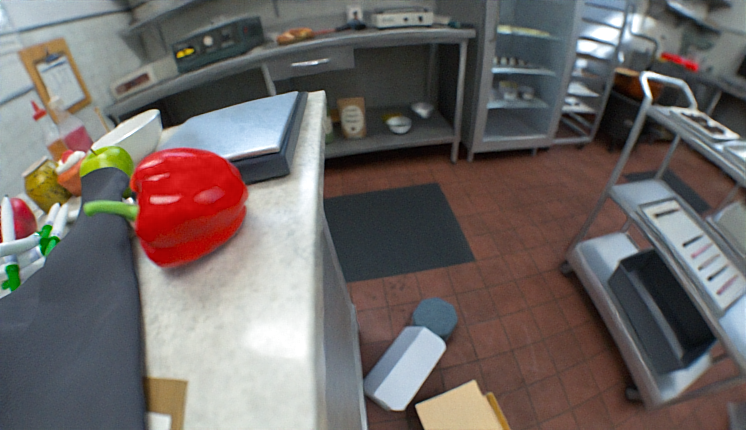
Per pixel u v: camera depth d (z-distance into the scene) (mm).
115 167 221
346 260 1275
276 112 285
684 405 476
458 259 1212
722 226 807
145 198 120
